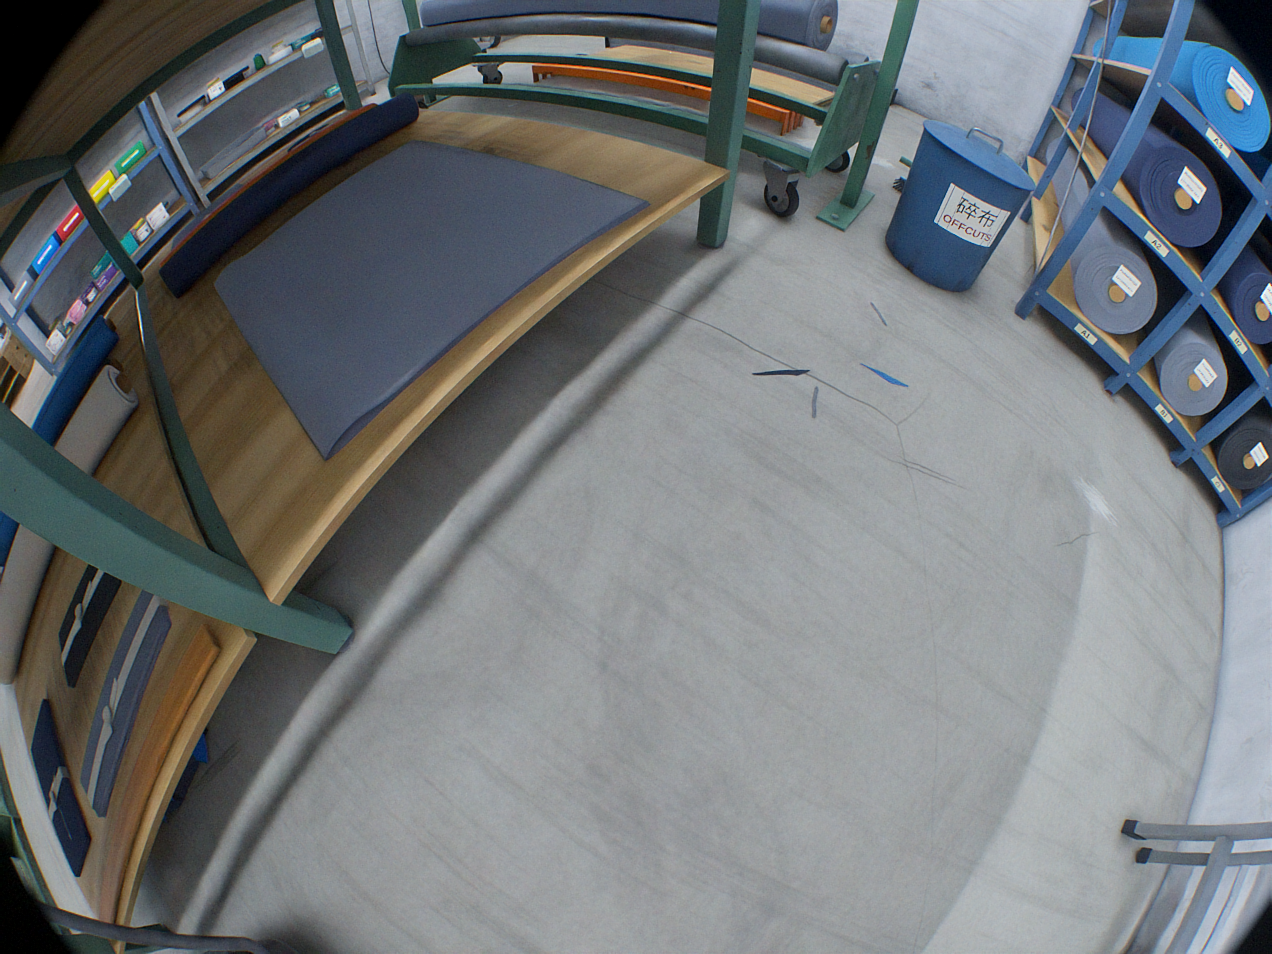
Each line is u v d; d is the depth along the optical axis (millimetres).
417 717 534
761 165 1114
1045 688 545
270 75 1241
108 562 187
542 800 500
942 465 710
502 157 739
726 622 603
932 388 780
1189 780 393
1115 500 694
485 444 706
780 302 852
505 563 629
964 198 688
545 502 668
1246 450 487
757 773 520
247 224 683
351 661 558
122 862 170
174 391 513
